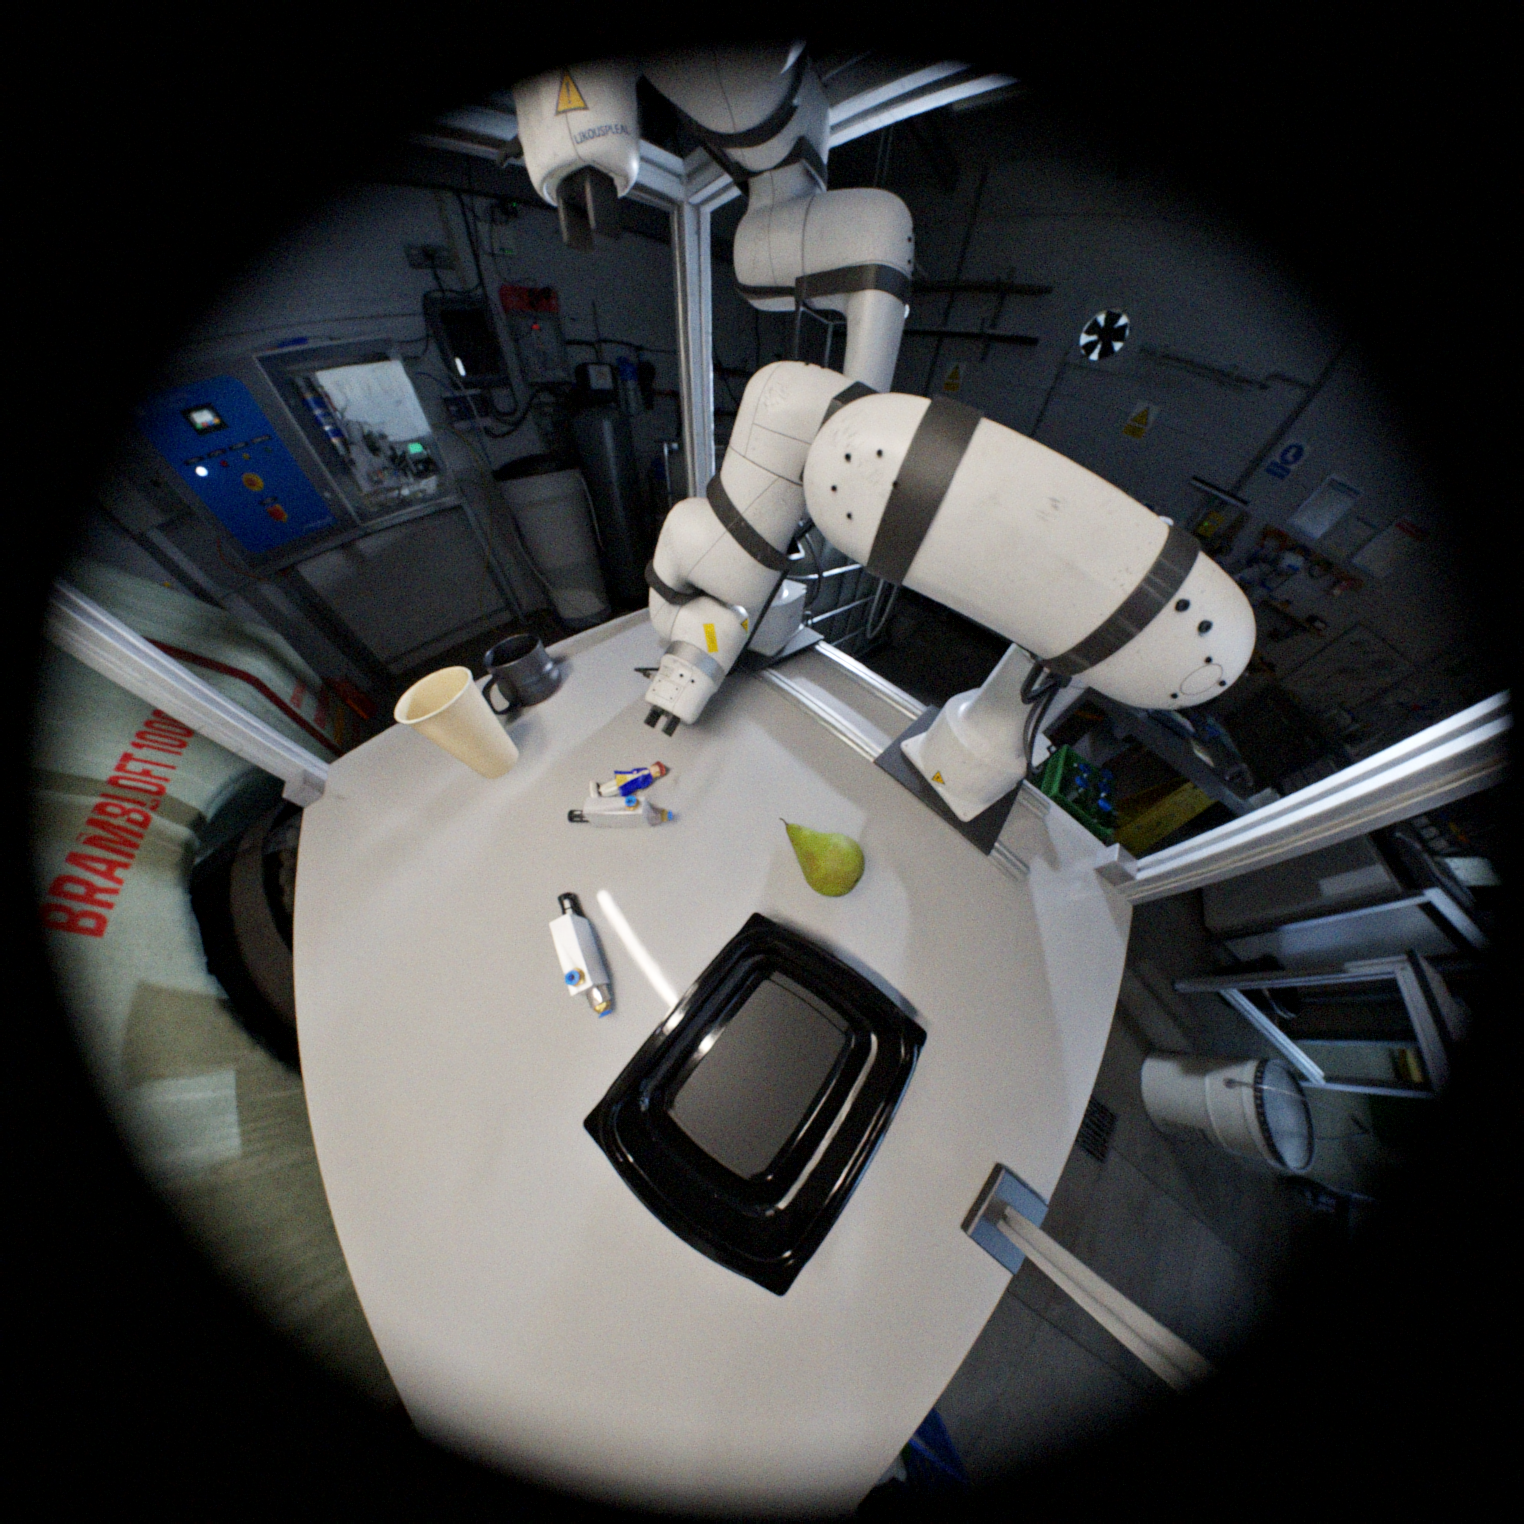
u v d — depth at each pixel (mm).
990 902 294
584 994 221
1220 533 1080
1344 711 865
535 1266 103
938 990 243
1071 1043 210
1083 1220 466
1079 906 292
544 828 303
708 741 392
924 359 1589
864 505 111
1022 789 364
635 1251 120
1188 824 1438
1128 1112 632
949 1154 166
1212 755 595
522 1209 123
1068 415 1300
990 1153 164
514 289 768
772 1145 169
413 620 1569
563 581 1703
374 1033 166
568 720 396
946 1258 121
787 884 295
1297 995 600
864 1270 120
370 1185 104
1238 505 920
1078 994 236
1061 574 96
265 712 342
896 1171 160
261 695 341
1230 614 74
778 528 216
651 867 293
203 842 252
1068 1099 182
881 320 147
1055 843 342
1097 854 332
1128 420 1095
